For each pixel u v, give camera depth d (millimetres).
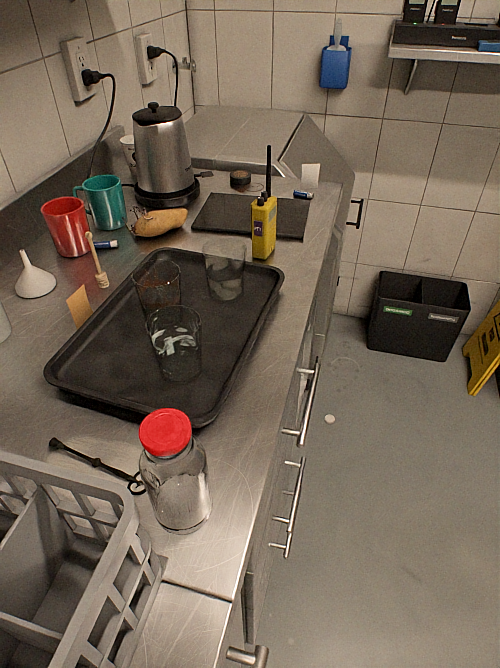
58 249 859
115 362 649
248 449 543
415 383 1794
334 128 1565
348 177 1508
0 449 546
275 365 648
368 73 1423
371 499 1429
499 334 1623
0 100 790
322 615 1184
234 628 687
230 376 601
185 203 1029
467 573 1256
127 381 621
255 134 1333
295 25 1386
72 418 580
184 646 392
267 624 1170
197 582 431
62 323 723
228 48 1481
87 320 689
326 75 1396
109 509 488
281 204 1009
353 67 1423
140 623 390
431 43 1186
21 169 871
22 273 769
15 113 829
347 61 1356
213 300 755
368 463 1527
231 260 811
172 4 1341
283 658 1113
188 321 716
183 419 386
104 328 705
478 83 1360
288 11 1367
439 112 1443
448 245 1744
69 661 269
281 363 651
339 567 1275
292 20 1379
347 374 1834
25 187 884
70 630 274
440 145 1509
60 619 401
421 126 1485
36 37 845
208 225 940
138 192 1047
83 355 660
